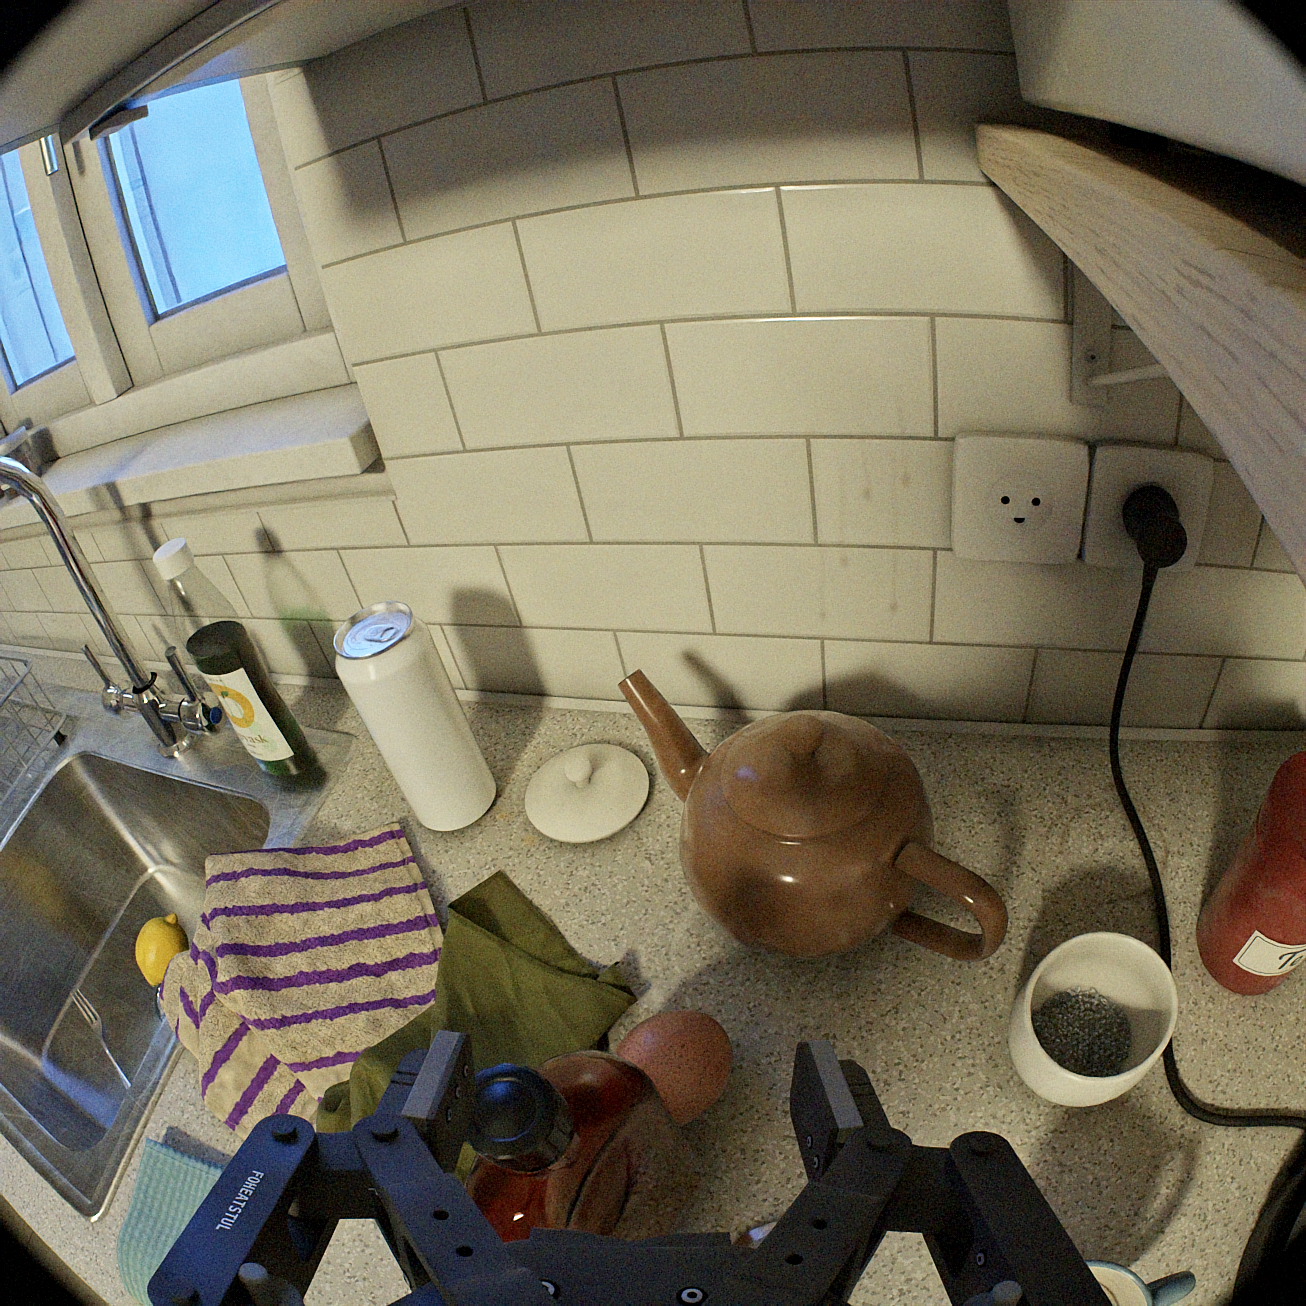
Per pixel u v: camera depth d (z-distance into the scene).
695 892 0.419
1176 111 0.092
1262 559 0.396
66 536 0.542
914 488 0.451
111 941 0.731
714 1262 0.091
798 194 0.357
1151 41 0.090
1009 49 0.268
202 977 0.432
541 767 0.586
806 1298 0.075
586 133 0.360
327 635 0.688
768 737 0.414
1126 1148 0.295
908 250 0.361
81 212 0.571
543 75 0.340
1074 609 0.469
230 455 0.551
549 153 0.372
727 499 0.493
